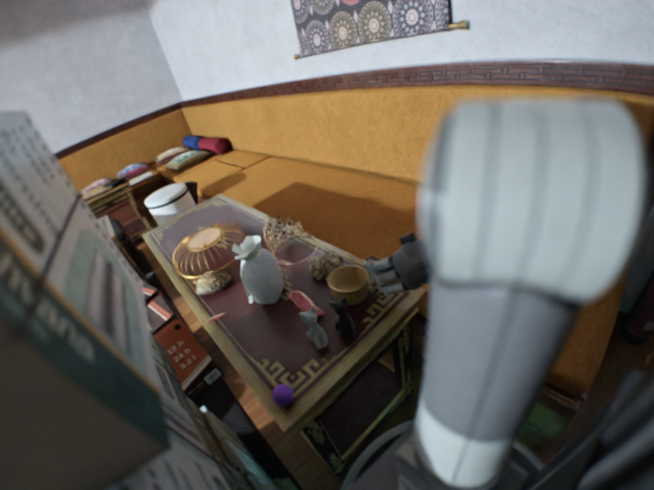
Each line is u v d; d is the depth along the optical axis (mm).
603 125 102
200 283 934
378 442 796
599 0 695
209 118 3132
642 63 669
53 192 278
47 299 178
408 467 342
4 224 167
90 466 193
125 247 2108
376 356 770
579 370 642
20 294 151
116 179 2569
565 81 844
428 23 1113
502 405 183
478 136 121
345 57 1557
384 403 1013
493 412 189
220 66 2572
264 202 1810
